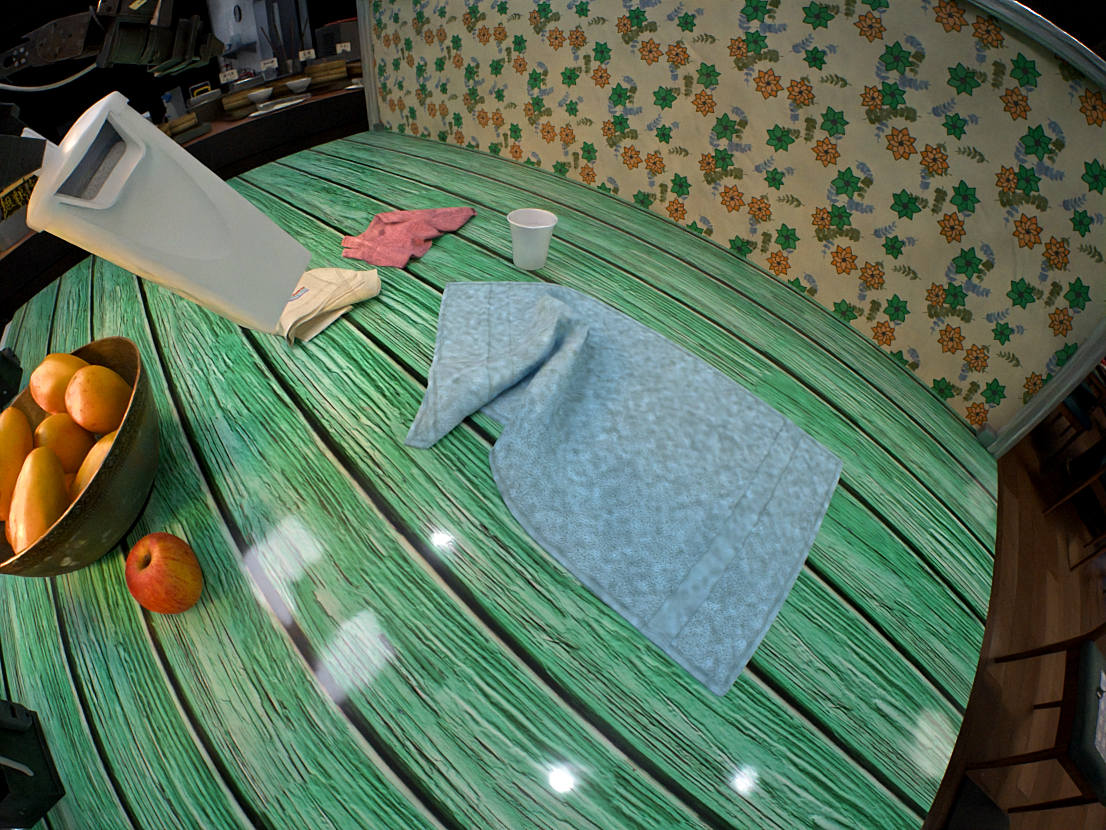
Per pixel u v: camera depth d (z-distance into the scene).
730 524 0.366
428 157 0.896
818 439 0.436
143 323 0.516
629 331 0.505
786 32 0.339
